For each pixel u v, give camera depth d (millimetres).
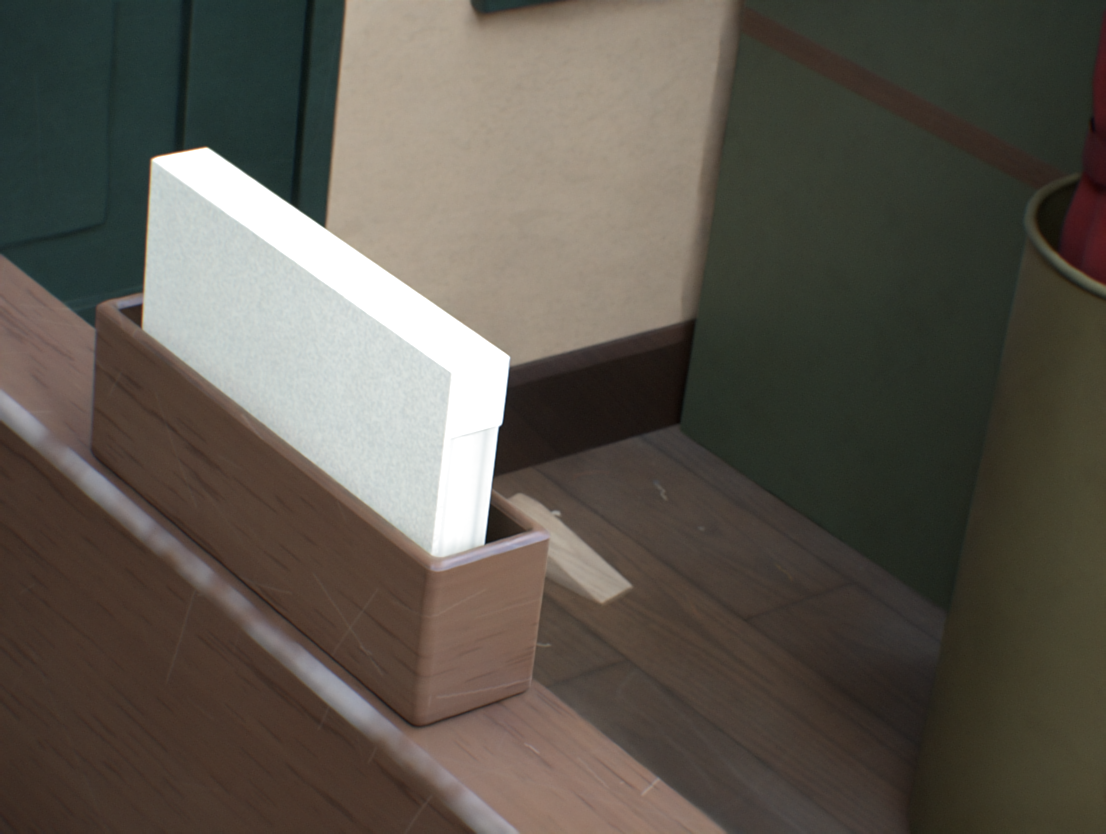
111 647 543
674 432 2803
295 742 500
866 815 2302
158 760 539
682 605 2537
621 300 2715
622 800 470
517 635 485
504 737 482
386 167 2467
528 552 478
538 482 2692
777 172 2621
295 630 502
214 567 516
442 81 2464
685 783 2311
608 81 2583
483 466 475
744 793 2308
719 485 2725
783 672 2464
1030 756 2141
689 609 2533
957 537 2545
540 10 2498
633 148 2639
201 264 511
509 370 2656
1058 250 2041
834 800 2314
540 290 2644
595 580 2537
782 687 2445
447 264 2559
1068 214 2027
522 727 485
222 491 511
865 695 2448
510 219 2582
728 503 2698
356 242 2483
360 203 2467
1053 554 2075
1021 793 2156
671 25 2601
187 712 527
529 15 2492
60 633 558
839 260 2584
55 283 2327
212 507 515
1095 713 2103
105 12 2237
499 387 468
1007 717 2144
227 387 513
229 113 2345
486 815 464
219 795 524
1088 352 2008
